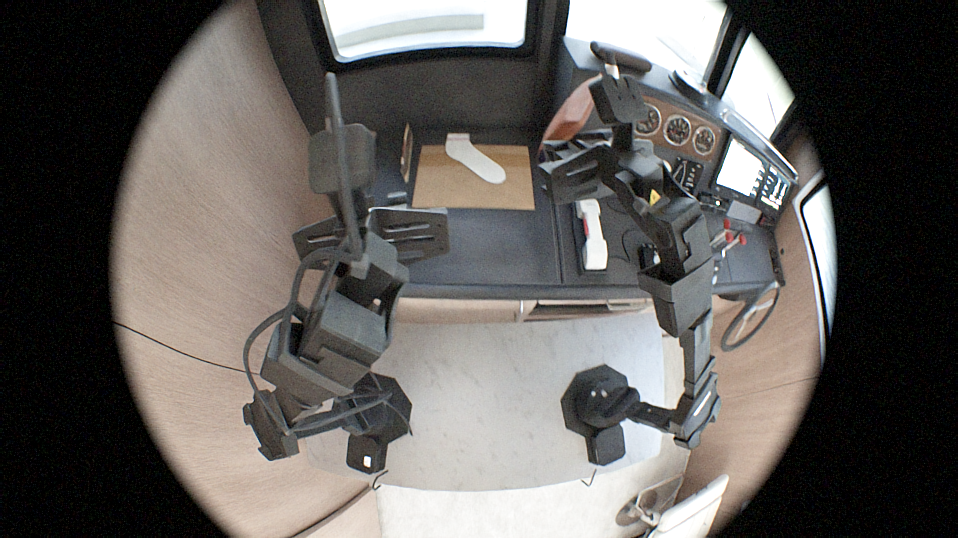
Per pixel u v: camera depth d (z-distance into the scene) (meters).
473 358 0.751
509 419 0.689
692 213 0.192
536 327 0.776
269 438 0.274
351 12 1.111
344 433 0.670
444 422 0.689
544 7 0.421
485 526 1.080
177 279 0.300
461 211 0.719
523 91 0.691
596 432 0.630
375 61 0.599
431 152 0.789
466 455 0.654
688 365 0.252
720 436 0.859
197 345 0.348
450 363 0.747
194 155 0.304
